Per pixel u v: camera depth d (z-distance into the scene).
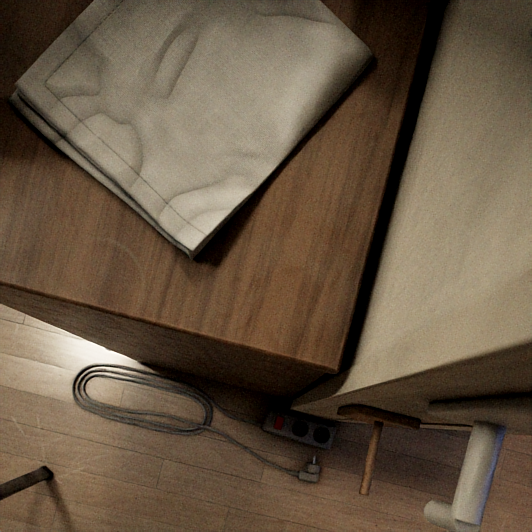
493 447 0.241
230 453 1.140
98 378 1.118
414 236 0.259
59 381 1.114
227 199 0.328
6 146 0.327
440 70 0.306
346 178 0.339
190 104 0.328
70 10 0.326
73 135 0.323
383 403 0.379
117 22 0.323
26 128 0.327
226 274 0.337
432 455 1.165
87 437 1.122
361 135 0.339
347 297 0.342
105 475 1.127
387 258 0.326
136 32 0.324
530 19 0.163
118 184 0.326
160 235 0.334
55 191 0.329
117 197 0.332
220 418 1.136
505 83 0.173
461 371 0.161
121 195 0.329
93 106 0.325
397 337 0.240
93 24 0.321
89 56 0.323
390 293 0.285
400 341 0.224
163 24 0.325
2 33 0.324
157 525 1.138
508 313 0.120
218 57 0.328
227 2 0.327
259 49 0.329
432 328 0.180
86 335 0.713
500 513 1.179
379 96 0.338
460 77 0.246
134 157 0.327
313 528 1.157
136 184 0.326
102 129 0.326
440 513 0.264
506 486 1.177
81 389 1.117
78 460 1.123
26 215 0.329
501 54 0.186
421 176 0.281
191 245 0.319
